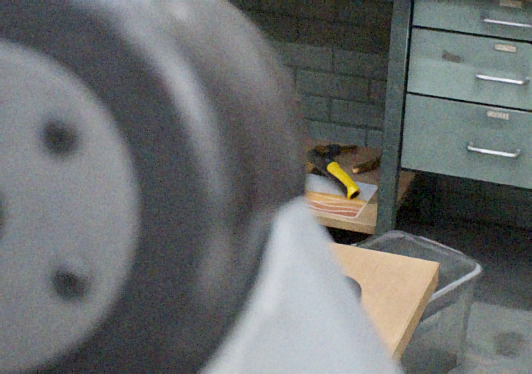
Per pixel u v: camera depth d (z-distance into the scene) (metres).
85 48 0.250
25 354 0.255
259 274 0.285
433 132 2.977
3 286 0.255
